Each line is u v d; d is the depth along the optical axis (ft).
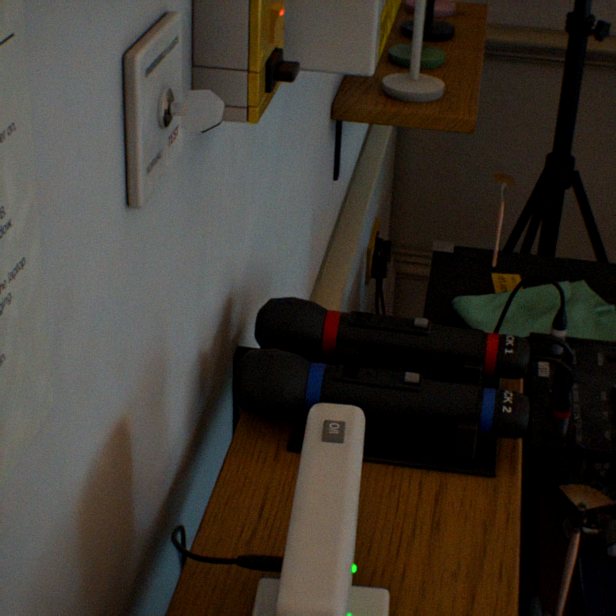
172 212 2.380
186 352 2.660
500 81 8.717
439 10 5.945
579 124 8.774
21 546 1.707
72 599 1.991
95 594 2.132
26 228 1.577
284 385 2.740
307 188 4.349
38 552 1.787
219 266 2.915
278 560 2.213
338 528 1.876
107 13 1.812
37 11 1.524
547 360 4.109
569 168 7.712
